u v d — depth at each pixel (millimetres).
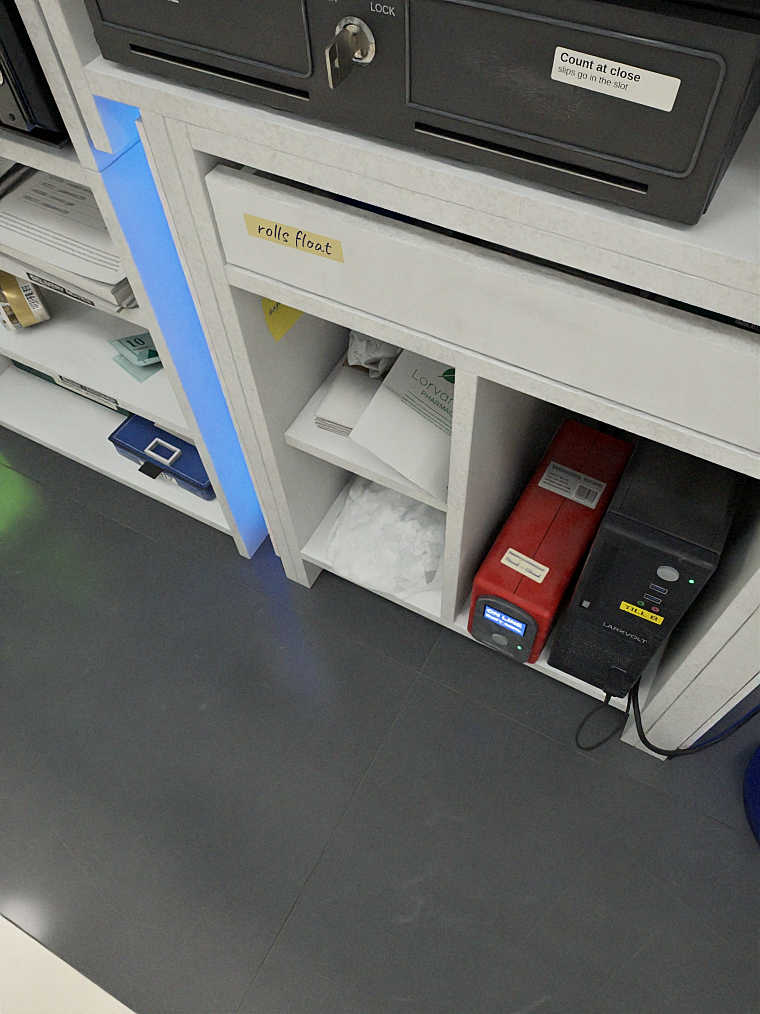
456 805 950
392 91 427
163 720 1021
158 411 944
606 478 891
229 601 1112
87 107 553
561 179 418
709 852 912
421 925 881
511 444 823
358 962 863
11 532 1189
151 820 953
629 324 469
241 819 950
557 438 926
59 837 946
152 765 989
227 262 623
